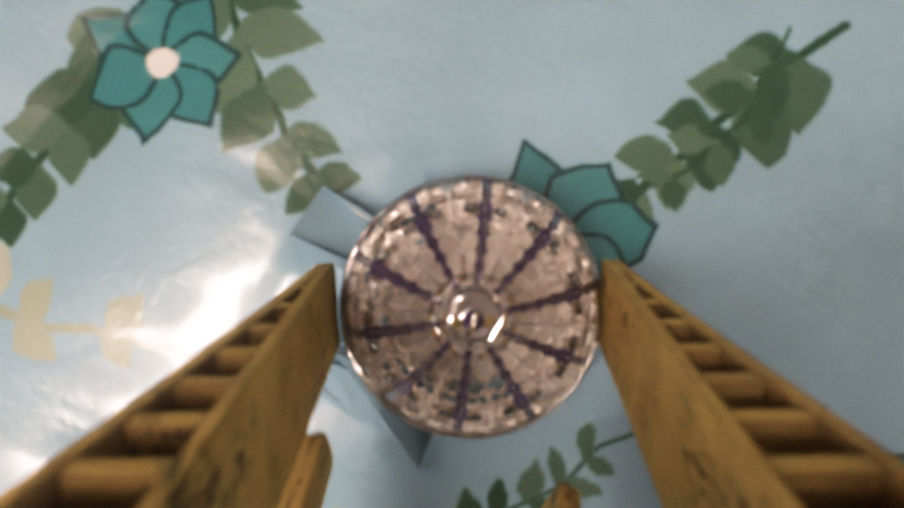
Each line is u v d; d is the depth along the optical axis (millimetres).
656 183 183
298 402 126
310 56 181
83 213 182
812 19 183
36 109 184
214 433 85
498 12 183
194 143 180
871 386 183
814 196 183
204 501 81
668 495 107
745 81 183
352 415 181
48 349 182
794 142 183
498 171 184
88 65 184
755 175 183
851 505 76
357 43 182
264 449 105
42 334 182
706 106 183
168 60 183
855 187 183
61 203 183
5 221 184
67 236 182
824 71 183
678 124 183
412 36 182
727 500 82
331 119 182
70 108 184
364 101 182
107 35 184
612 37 183
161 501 71
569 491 131
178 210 179
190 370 103
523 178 184
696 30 183
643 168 183
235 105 181
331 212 175
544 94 184
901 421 183
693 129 183
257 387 102
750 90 183
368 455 182
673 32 183
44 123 184
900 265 183
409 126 183
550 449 183
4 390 183
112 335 181
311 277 150
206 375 107
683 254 183
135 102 183
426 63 183
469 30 183
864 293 183
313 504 136
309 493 130
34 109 184
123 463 79
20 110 184
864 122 183
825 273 183
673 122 183
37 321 182
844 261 183
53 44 184
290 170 180
